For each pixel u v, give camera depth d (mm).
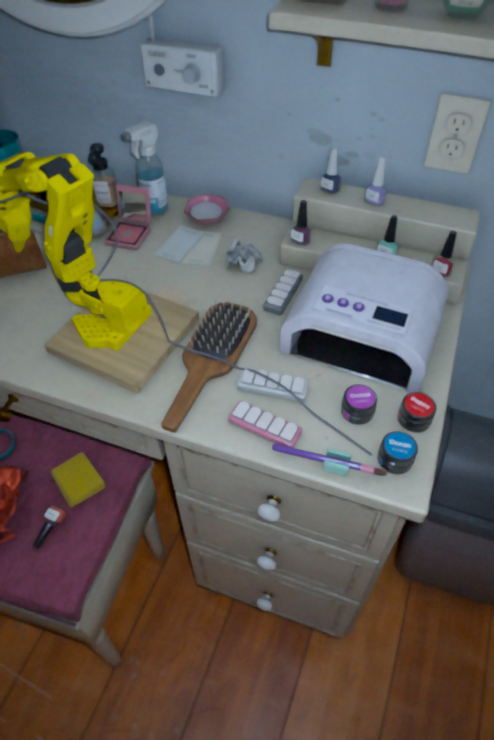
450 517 1015
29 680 1198
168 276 905
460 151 827
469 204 890
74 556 905
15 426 1073
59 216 651
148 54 861
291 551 880
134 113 988
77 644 1246
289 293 856
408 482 659
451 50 614
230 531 909
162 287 887
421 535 1128
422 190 902
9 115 1090
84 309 831
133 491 1006
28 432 1064
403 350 693
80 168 636
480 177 852
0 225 796
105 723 1144
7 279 906
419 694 1172
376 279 759
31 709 1161
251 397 744
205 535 962
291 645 1241
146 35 874
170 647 1241
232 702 1168
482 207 886
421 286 752
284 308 841
